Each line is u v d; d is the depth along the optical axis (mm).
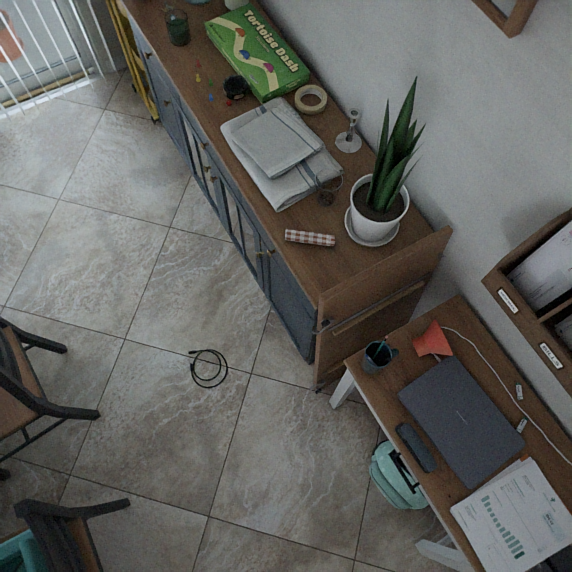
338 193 1593
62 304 2351
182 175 2631
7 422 1700
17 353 1791
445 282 1671
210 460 2098
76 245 2469
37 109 2783
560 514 1338
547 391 1439
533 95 999
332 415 2174
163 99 2259
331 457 2108
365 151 1656
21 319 2321
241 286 2398
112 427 2143
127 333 2302
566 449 1411
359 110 1543
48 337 2290
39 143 2696
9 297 2361
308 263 1499
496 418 1420
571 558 1639
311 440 2133
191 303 2362
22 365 1775
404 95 1385
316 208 1571
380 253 1514
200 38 1836
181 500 2038
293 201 1578
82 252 2455
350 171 1625
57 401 2182
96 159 2662
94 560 1554
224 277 2414
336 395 1978
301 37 1768
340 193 1593
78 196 2575
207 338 2298
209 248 2472
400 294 1654
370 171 1626
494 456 1381
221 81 1761
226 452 2111
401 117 1154
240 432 2142
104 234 2494
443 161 1367
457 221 1442
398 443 1412
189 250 2467
